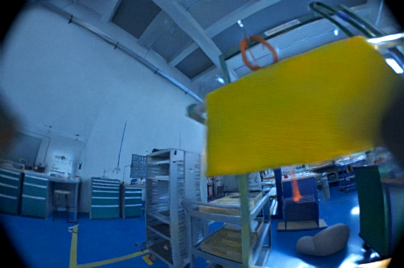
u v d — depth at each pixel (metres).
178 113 5.963
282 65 0.130
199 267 0.880
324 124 0.084
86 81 2.571
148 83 4.756
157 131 4.634
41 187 0.969
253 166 0.131
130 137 3.615
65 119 1.991
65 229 0.909
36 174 0.936
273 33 0.431
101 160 2.658
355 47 0.065
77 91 2.324
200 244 0.769
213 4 3.453
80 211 1.773
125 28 3.863
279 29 0.412
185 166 1.262
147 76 4.776
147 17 3.655
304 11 2.989
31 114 1.212
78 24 2.113
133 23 3.751
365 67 0.060
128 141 3.522
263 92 0.139
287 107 0.114
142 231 1.692
